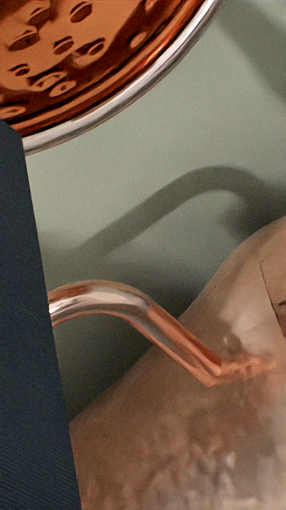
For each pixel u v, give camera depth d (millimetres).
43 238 300
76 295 233
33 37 198
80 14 196
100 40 185
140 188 300
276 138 304
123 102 165
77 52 187
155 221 308
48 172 288
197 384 264
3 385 86
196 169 302
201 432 259
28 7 207
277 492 244
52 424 88
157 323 242
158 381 278
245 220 318
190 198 307
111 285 236
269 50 288
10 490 79
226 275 277
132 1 187
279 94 296
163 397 273
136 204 303
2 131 111
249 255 275
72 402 338
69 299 233
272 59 289
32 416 86
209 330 269
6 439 82
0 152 108
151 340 246
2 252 97
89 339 326
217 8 161
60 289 235
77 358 328
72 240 303
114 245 308
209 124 295
